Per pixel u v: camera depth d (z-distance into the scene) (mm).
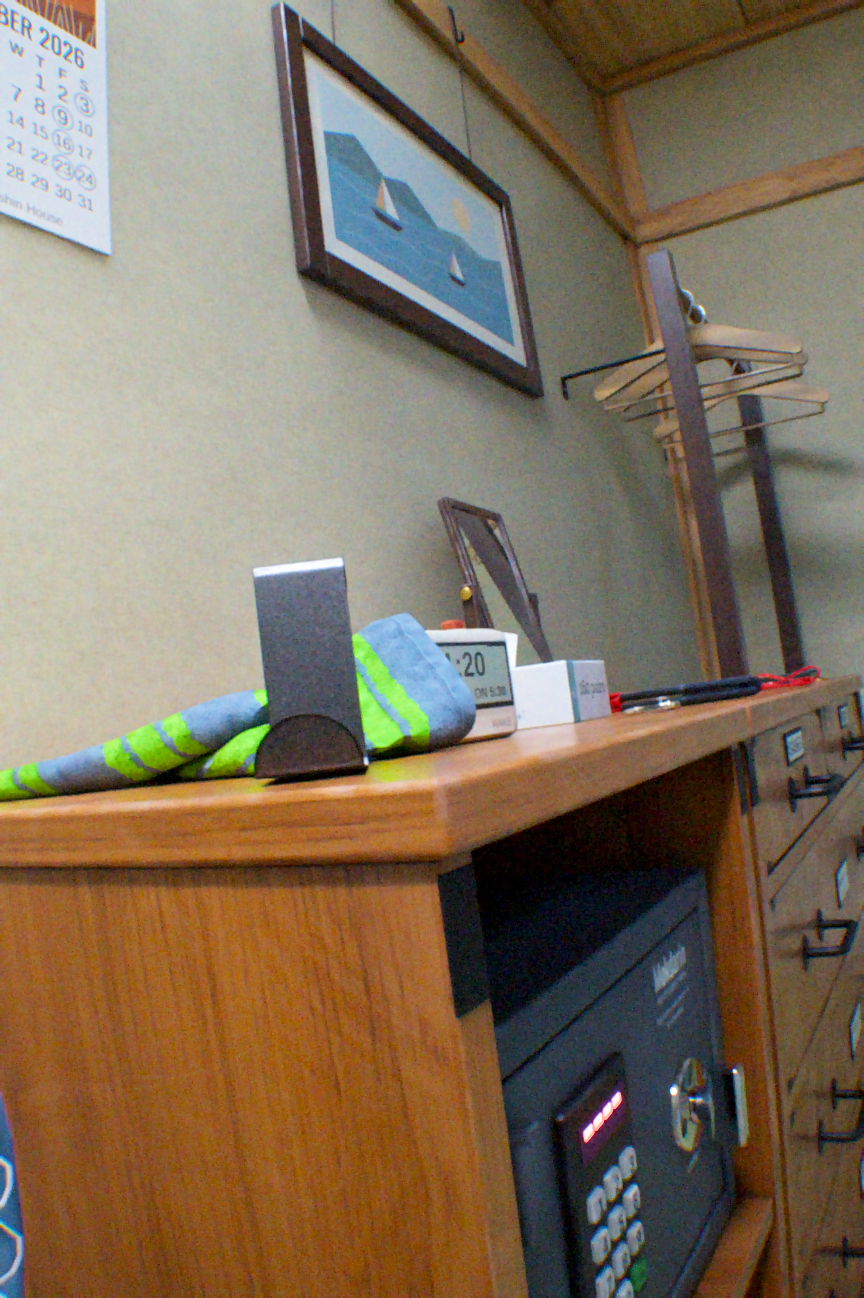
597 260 2135
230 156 975
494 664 618
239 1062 326
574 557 1661
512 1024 362
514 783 320
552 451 1655
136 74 857
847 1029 970
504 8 1922
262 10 1072
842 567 2186
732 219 2310
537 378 1592
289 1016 314
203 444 878
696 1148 542
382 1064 295
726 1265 530
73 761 495
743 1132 512
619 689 1756
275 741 355
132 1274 360
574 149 2074
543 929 509
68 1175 379
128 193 830
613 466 1946
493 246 1553
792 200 2226
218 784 427
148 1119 351
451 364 1363
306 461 1017
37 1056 387
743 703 663
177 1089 342
